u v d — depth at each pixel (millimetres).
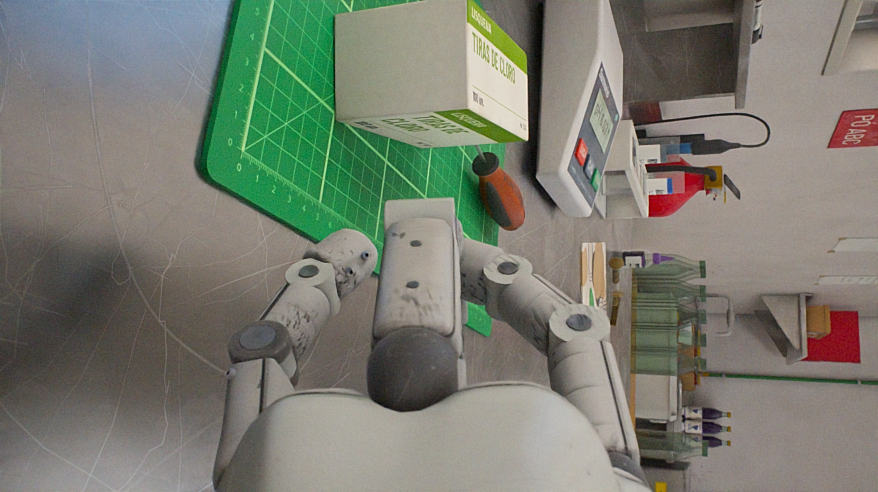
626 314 1258
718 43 1009
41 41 160
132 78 186
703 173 1416
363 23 276
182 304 203
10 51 153
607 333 159
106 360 177
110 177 179
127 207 184
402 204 143
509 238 534
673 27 1066
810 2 972
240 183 225
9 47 153
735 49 929
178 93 202
